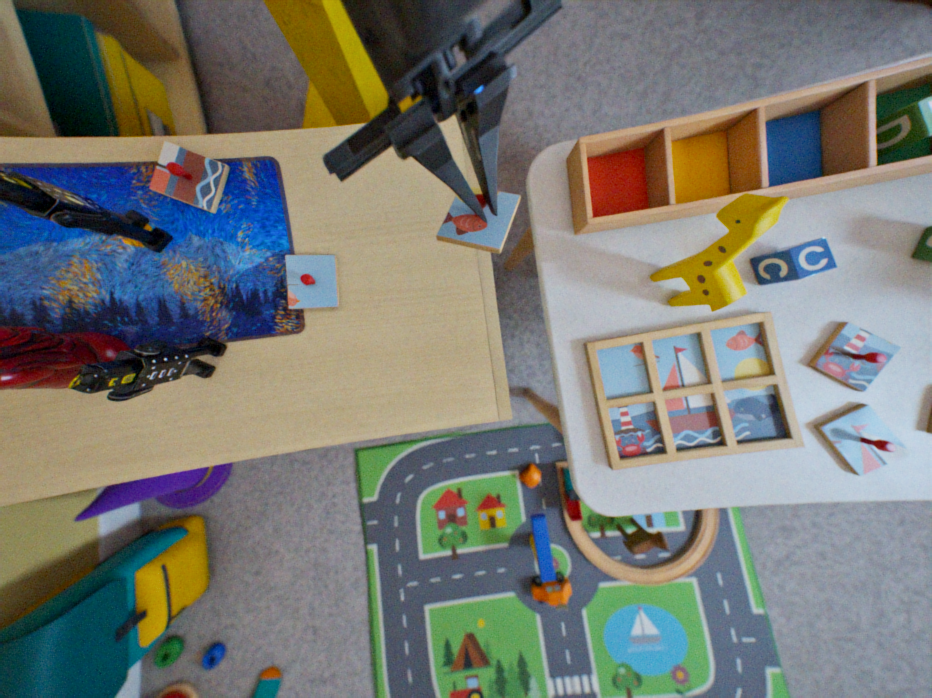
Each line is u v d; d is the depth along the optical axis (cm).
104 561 78.9
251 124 87.5
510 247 87.5
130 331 35.8
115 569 69.9
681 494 39.5
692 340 39.1
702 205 35.6
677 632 86.9
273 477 87.5
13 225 35.8
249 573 87.5
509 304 87.5
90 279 35.8
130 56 75.3
